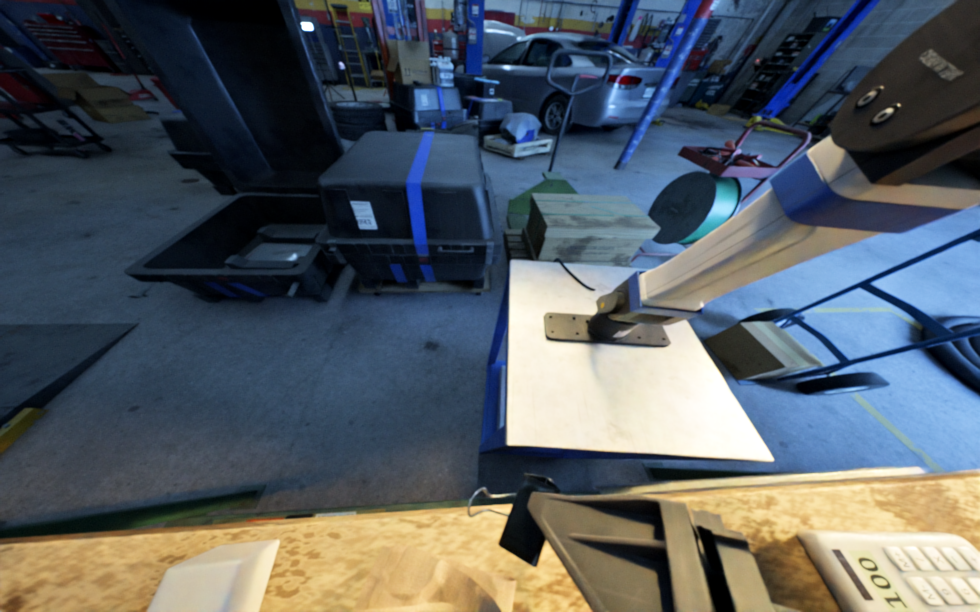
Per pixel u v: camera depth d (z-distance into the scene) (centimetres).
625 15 486.2
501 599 18.8
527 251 172.6
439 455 99.2
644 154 419.2
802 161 14.7
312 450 98.2
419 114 331.1
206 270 118.5
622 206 153.2
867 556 21.2
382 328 141.0
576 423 33.0
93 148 310.2
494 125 379.3
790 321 138.4
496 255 115.3
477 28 410.3
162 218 208.1
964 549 22.1
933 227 274.2
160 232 194.2
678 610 8.8
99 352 120.2
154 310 141.7
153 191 240.2
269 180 183.7
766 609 8.4
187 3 123.9
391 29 322.6
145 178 259.0
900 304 94.4
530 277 53.5
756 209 17.9
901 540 22.3
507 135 358.9
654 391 36.7
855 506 25.0
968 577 20.9
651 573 11.0
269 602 19.0
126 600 18.7
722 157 162.3
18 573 19.3
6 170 255.4
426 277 131.3
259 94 157.8
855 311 171.4
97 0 628.8
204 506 70.4
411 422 107.2
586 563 12.1
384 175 94.7
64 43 677.9
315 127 172.3
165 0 122.2
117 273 160.6
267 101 160.6
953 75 9.1
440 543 21.7
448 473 95.2
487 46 518.9
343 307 150.4
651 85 388.4
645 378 38.1
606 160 384.7
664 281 26.3
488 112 365.3
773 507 24.7
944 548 22.0
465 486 92.7
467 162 109.8
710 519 10.8
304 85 155.7
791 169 15.2
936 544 22.3
